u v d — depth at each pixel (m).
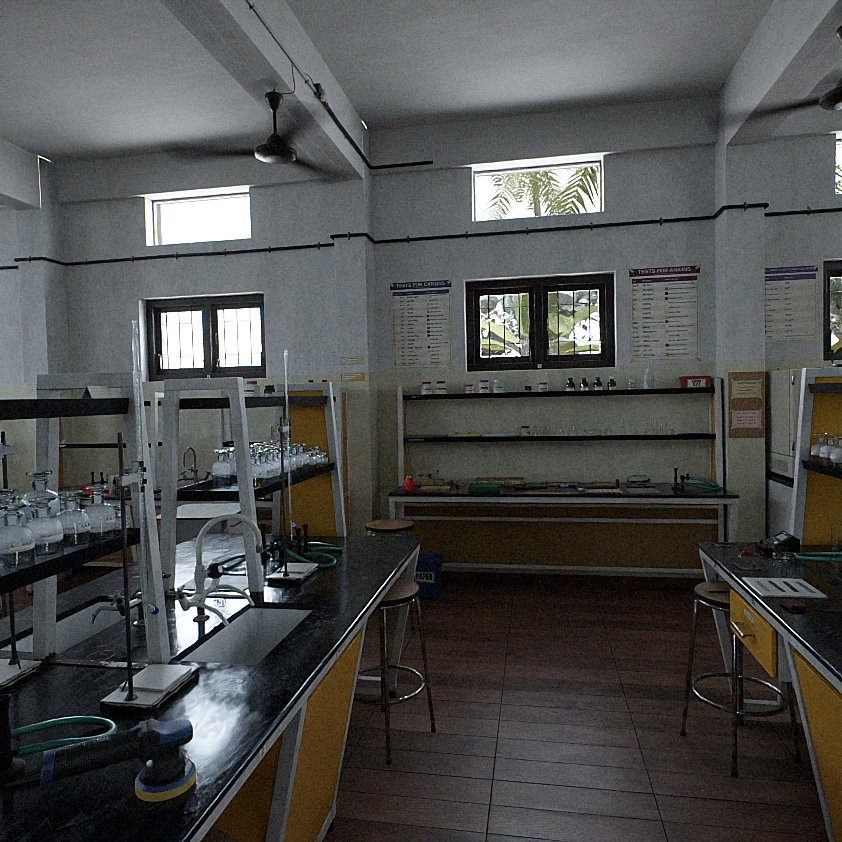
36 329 5.320
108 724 1.318
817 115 4.341
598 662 3.447
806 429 2.705
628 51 3.858
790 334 4.479
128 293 5.421
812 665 1.743
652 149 4.575
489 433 4.901
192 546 2.975
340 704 1.980
